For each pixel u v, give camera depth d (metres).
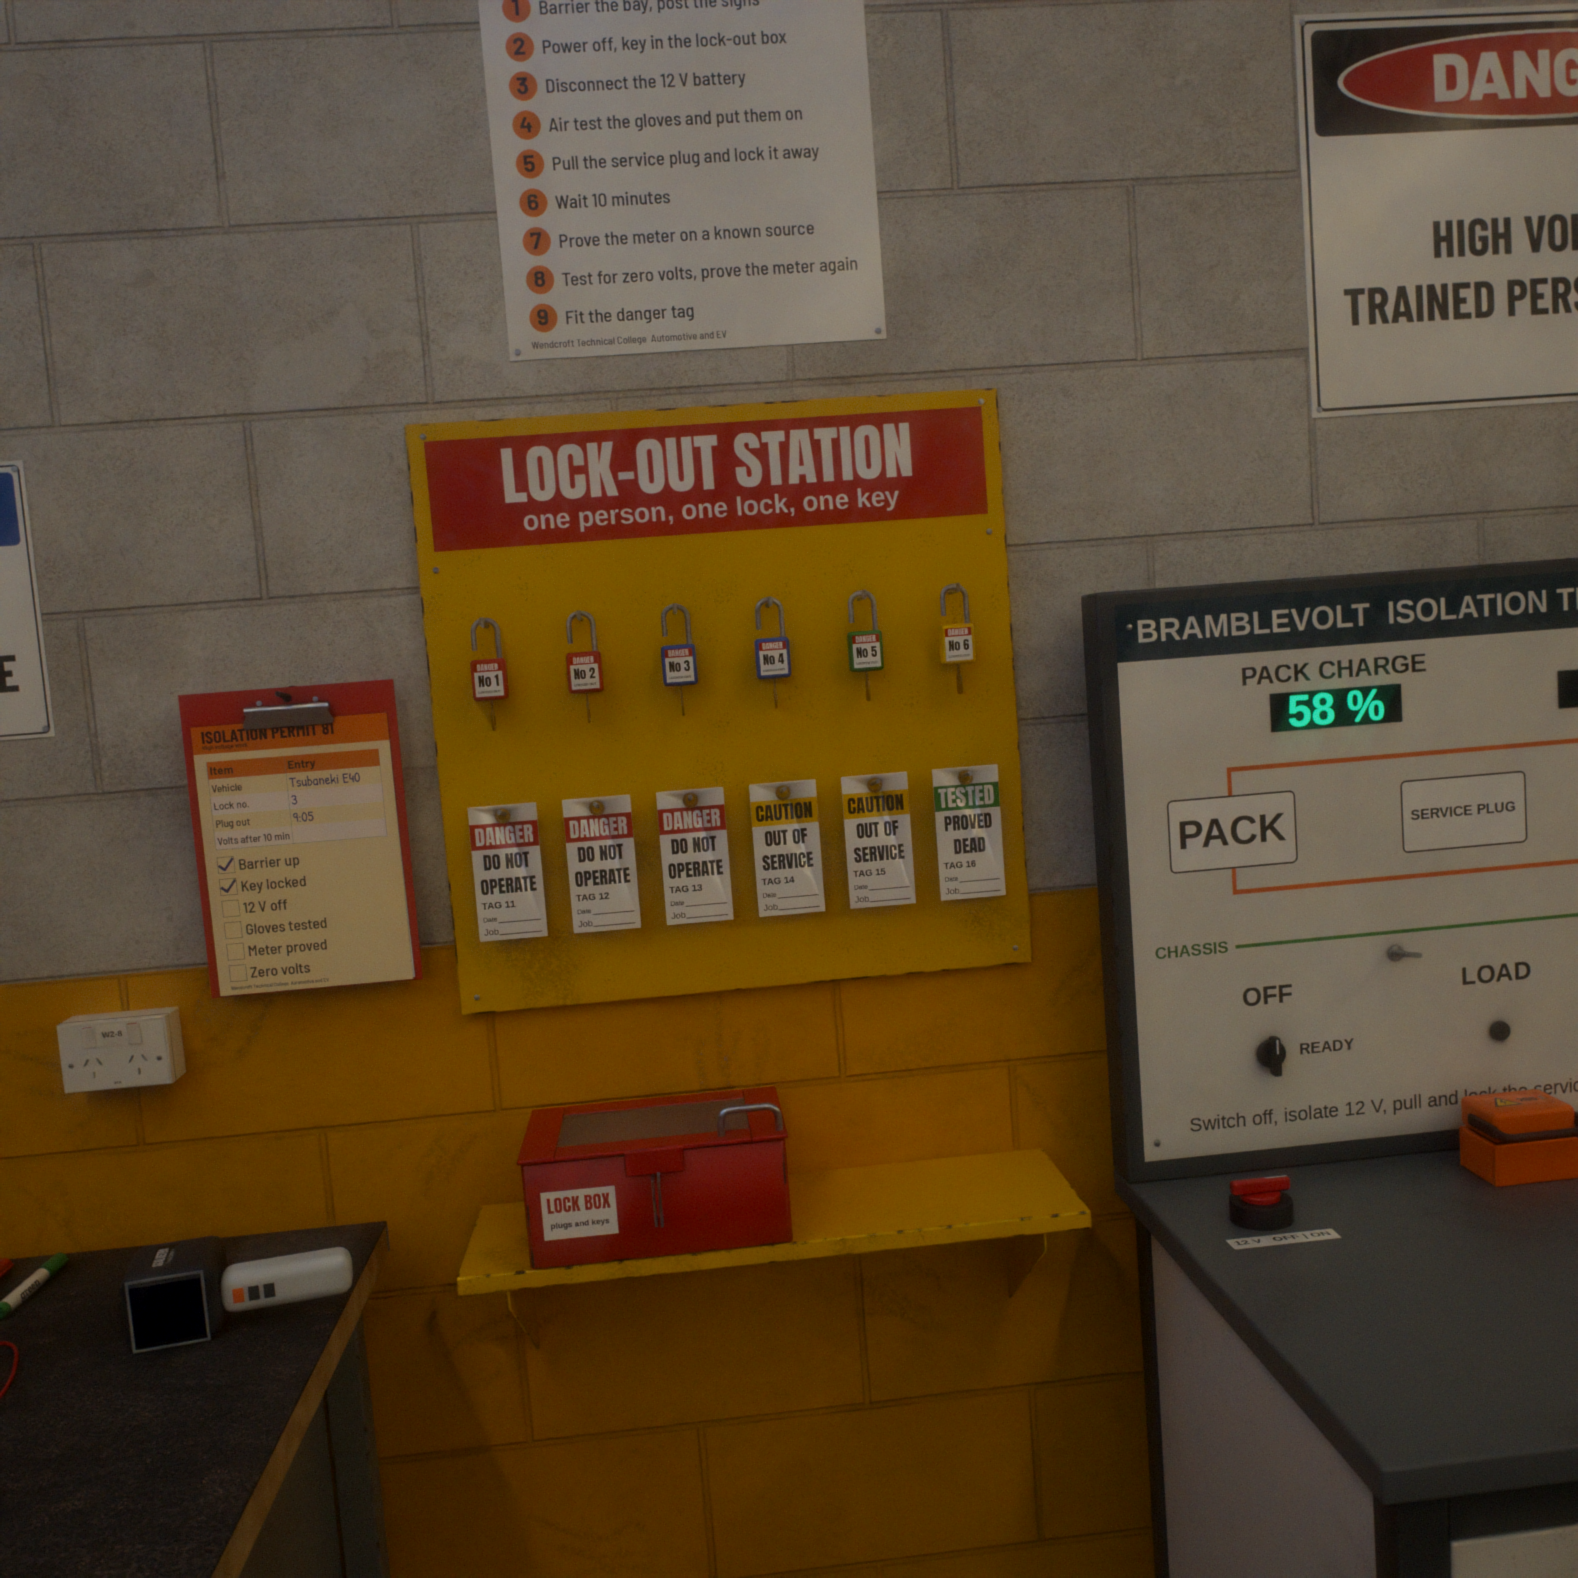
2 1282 1.567
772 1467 1.764
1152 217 1.679
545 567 1.641
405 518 1.638
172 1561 1.034
